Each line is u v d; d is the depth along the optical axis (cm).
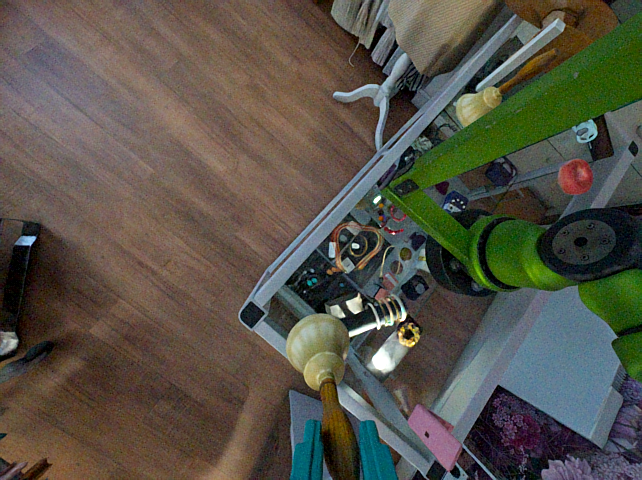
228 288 119.6
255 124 128.1
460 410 45.5
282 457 90.6
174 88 119.9
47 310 102.4
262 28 132.4
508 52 102.2
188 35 123.1
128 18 117.2
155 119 117.0
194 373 113.7
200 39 124.4
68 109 109.0
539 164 145.2
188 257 116.4
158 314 111.9
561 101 13.8
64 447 100.7
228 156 123.8
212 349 116.1
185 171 118.6
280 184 129.0
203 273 117.4
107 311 107.4
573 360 97.3
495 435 108.2
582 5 49.3
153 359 110.2
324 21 141.4
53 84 108.3
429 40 80.3
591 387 88.0
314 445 13.4
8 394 97.7
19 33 106.6
